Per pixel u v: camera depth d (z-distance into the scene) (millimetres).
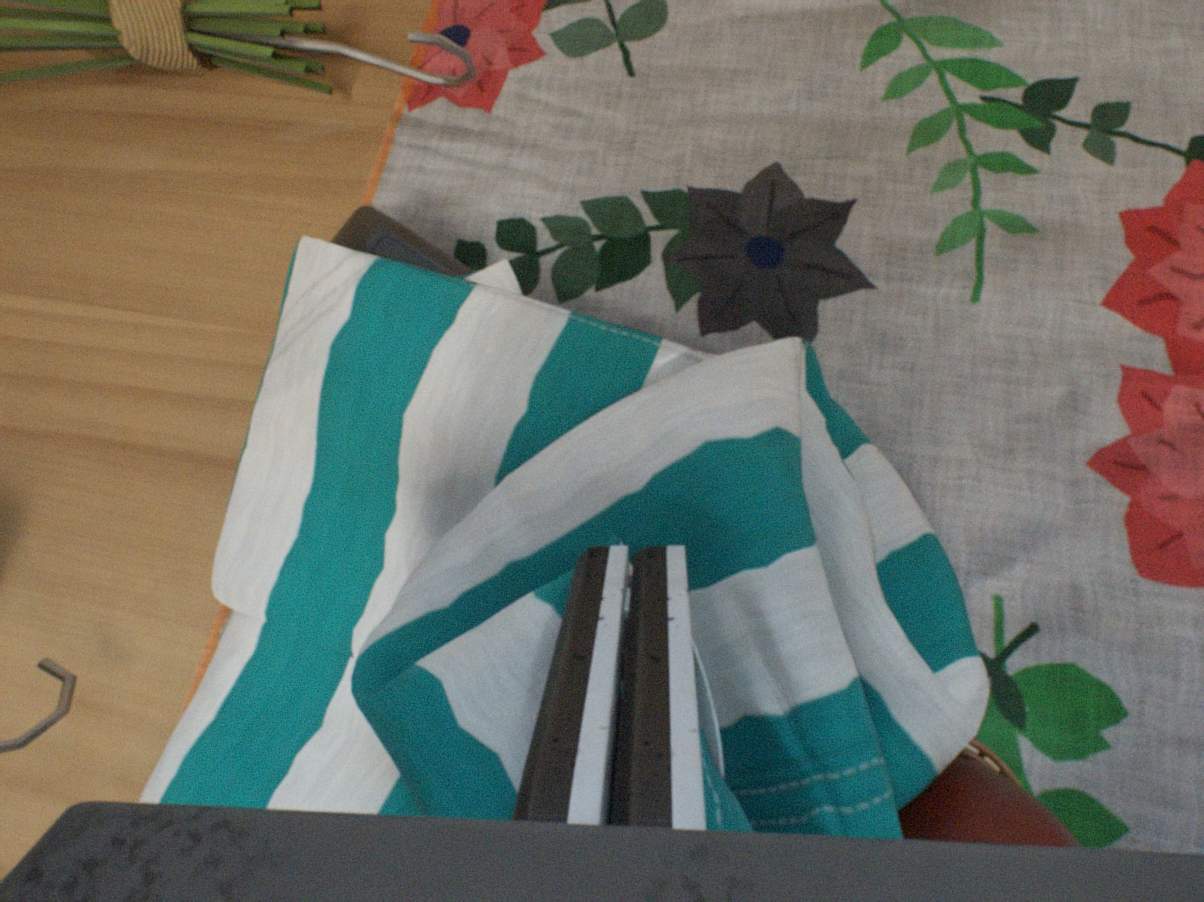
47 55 238
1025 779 139
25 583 177
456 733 106
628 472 126
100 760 161
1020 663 146
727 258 184
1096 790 137
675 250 186
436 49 218
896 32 201
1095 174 180
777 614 108
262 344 192
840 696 103
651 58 208
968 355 168
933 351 169
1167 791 136
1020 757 140
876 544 134
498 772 105
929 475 160
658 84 204
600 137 200
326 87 204
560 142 201
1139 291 168
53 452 188
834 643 107
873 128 191
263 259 201
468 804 103
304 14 231
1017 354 167
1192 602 146
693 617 119
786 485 117
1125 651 144
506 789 104
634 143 198
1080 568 150
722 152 194
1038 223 177
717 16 210
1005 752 141
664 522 120
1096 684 143
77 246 210
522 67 212
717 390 124
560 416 143
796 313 176
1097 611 147
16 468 188
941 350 169
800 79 199
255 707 150
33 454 189
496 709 108
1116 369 163
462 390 141
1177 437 157
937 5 202
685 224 188
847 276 178
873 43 200
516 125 205
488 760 105
